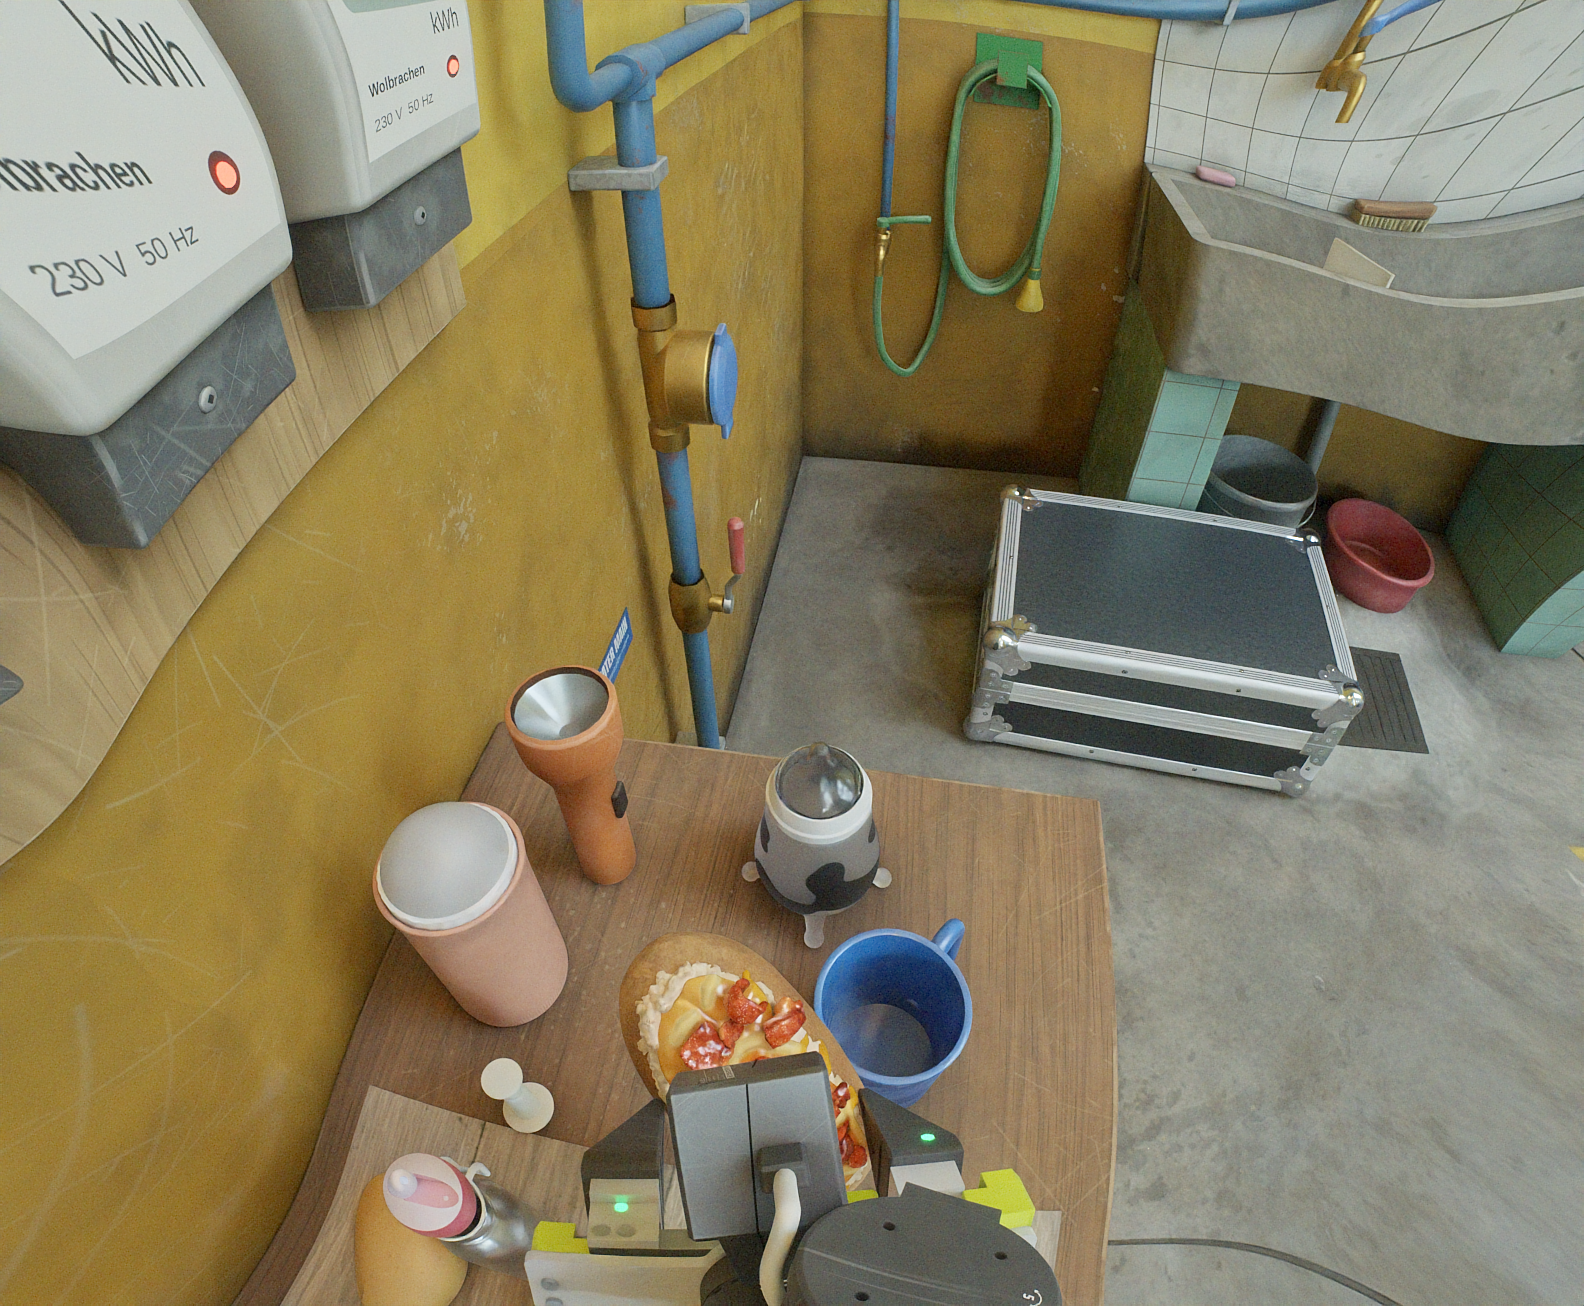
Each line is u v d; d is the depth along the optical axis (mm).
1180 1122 1162
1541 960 1293
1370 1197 1055
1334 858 1466
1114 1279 997
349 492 464
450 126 376
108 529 249
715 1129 209
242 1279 400
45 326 197
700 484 1253
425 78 338
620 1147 282
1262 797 1567
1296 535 1658
